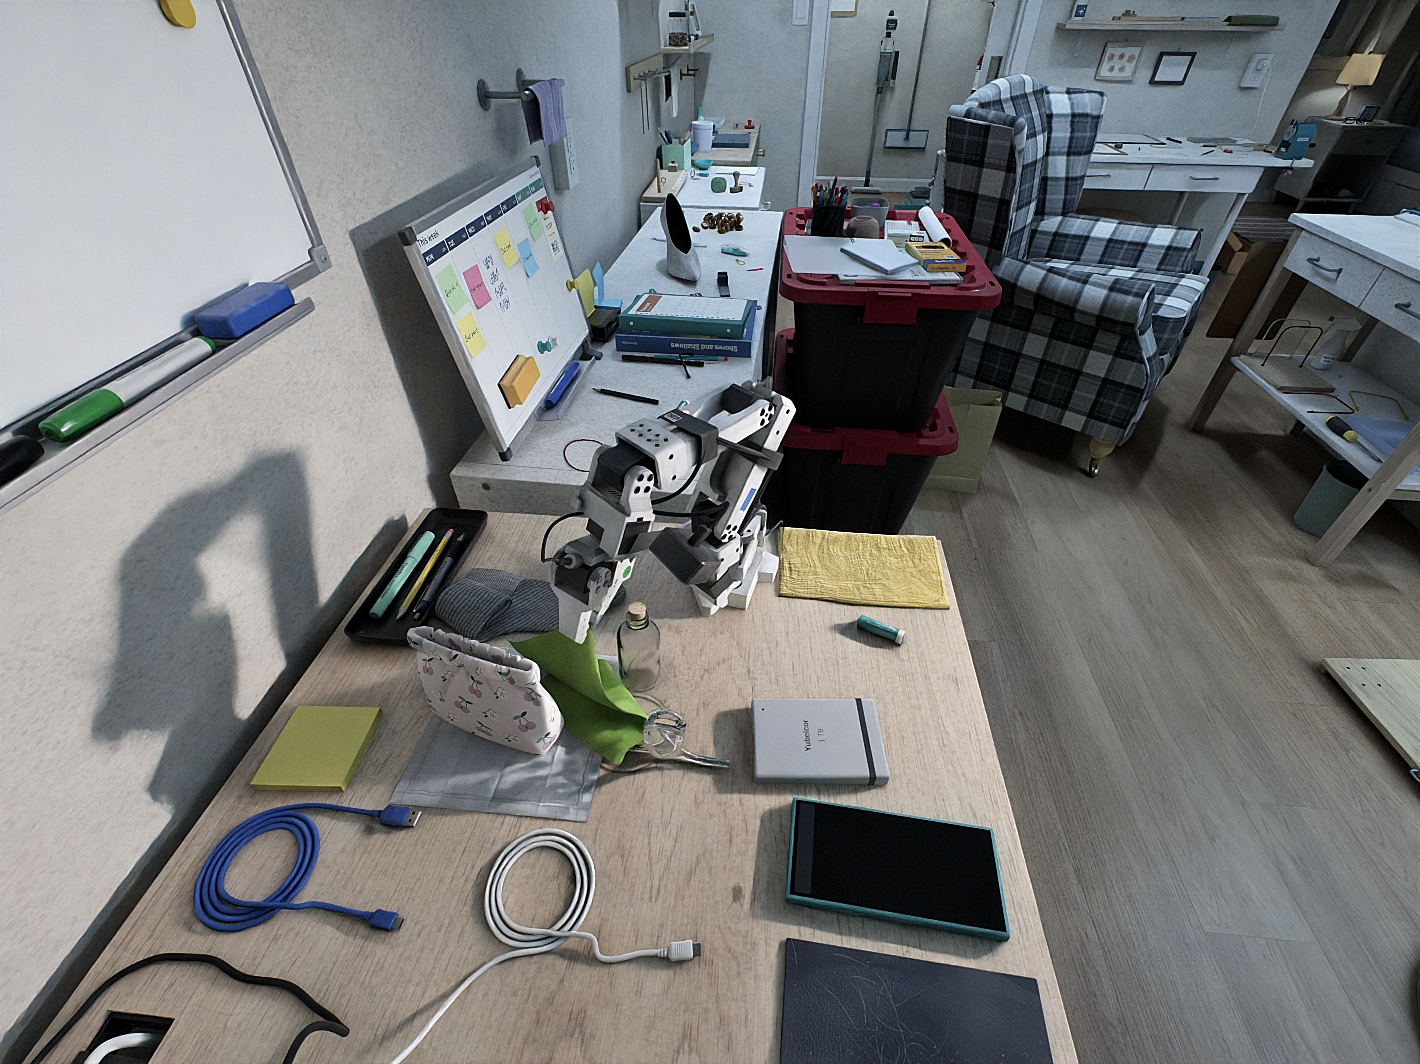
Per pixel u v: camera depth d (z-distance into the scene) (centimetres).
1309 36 277.6
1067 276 186.4
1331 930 111.4
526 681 49.9
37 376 39.5
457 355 77.0
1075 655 157.5
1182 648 159.4
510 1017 41.3
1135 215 302.8
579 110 142.4
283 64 58.6
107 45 42.3
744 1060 39.7
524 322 93.0
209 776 55.5
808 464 170.3
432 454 89.2
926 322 142.4
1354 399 197.2
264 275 56.5
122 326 44.5
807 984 42.6
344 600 72.2
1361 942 110.0
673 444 48.2
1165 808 128.0
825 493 178.4
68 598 43.2
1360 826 125.4
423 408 86.1
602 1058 39.8
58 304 40.4
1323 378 208.0
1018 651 158.4
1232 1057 98.0
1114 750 137.7
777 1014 41.5
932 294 135.5
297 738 55.7
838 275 143.8
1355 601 172.2
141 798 49.4
